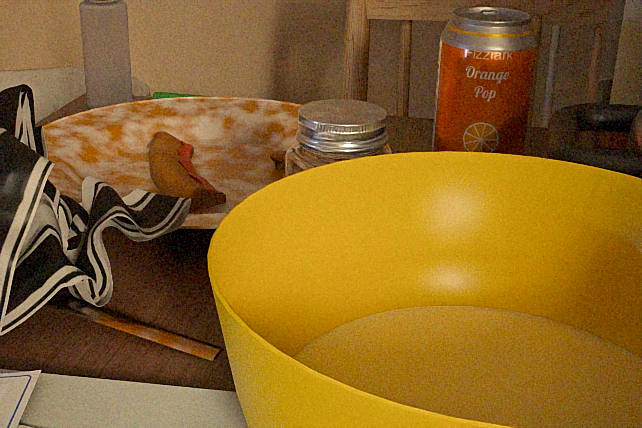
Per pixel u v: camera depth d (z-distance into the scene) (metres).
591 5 0.918
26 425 0.368
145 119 0.710
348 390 0.237
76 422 0.371
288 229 0.380
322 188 0.392
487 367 0.376
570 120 0.526
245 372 0.280
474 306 0.422
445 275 0.424
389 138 0.744
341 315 0.405
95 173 0.639
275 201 0.372
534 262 0.417
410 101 1.653
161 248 0.541
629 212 0.391
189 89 1.723
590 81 0.939
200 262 0.526
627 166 0.466
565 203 0.407
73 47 1.733
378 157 0.405
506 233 0.418
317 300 0.398
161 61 1.711
